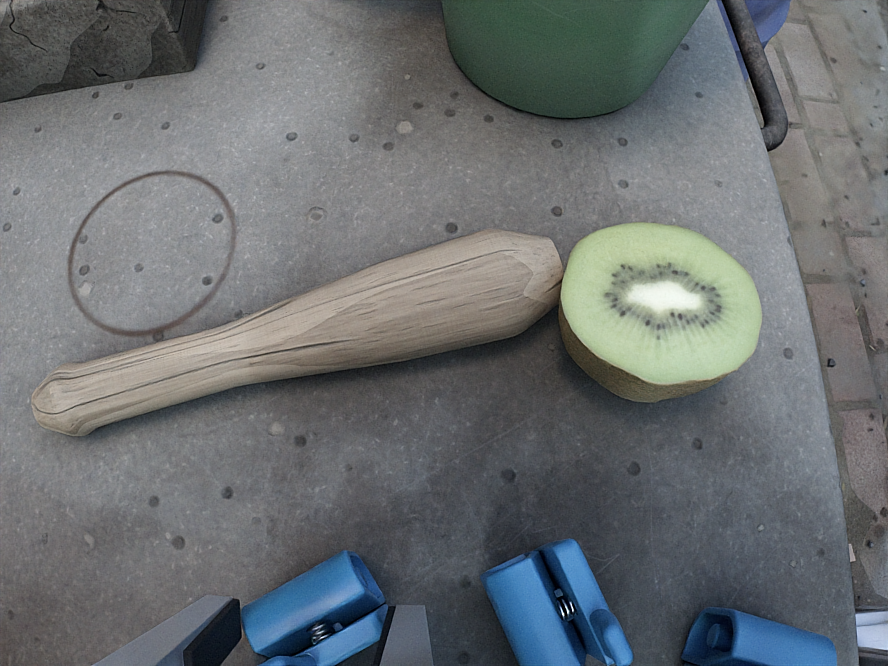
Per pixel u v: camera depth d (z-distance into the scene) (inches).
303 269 8.55
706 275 7.00
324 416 7.86
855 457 40.54
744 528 7.33
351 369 8.07
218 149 9.25
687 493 7.50
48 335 8.24
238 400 7.93
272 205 8.90
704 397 7.91
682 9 7.34
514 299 7.17
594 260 7.09
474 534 7.37
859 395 42.12
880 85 52.46
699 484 7.53
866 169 49.23
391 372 8.05
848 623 6.87
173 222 8.83
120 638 6.89
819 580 7.07
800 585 7.06
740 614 5.97
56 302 8.41
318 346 7.19
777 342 8.16
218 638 5.23
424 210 8.85
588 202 8.89
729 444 7.70
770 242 8.69
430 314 7.14
